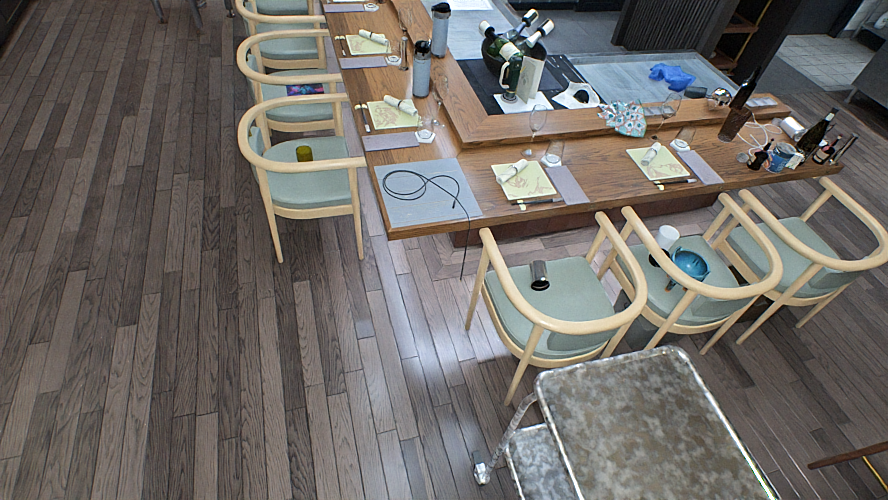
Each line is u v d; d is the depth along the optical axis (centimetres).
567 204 188.0
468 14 308.6
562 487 148.2
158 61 362.6
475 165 198.8
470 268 261.1
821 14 521.5
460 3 318.7
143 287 231.4
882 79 407.0
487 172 196.6
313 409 201.5
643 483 108.0
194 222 261.7
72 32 377.6
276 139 315.9
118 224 255.1
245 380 206.6
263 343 218.9
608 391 122.2
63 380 198.0
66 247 241.9
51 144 290.4
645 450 113.1
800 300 219.9
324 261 253.7
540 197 189.9
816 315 265.3
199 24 389.0
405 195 182.2
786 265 224.2
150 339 214.2
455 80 233.1
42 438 182.5
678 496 106.9
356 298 240.4
